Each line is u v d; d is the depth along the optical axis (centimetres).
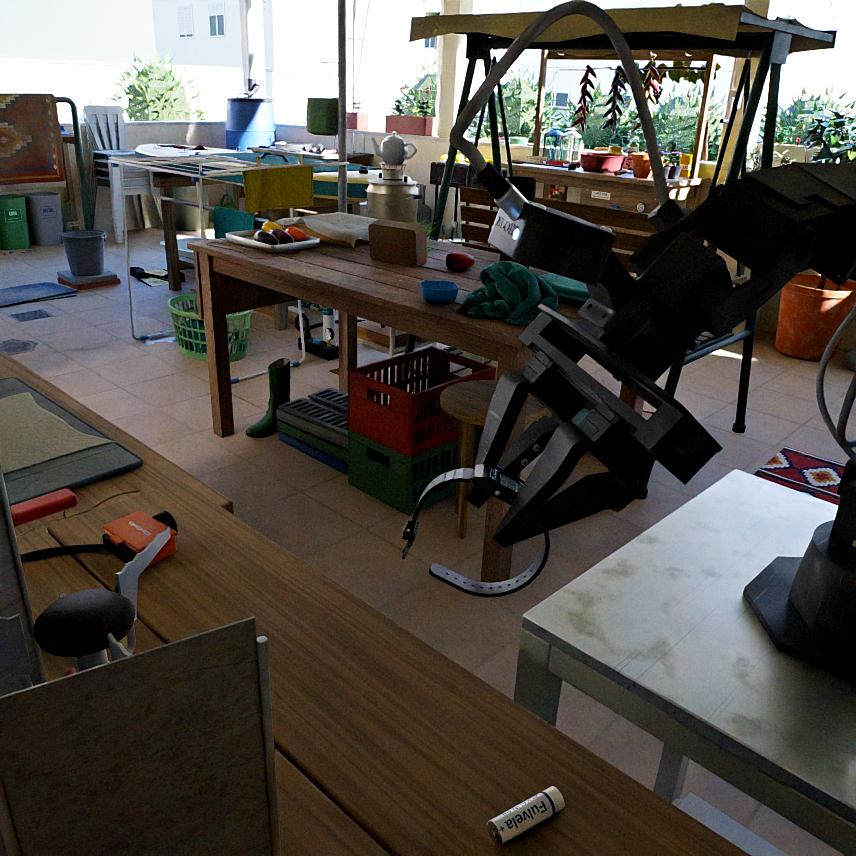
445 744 51.3
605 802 47.4
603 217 274.7
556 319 43.9
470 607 207.9
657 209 39.3
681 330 39.1
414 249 244.4
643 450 38.3
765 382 382.5
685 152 1211.0
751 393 367.3
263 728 27.2
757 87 236.4
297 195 325.8
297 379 362.6
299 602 64.9
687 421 34.5
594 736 167.3
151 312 457.7
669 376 258.1
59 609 35.6
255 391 346.8
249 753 27.3
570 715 172.8
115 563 69.0
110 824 25.2
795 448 310.7
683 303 37.4
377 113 1778.5
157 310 462.1
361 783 48.2
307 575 68.5
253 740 27.2
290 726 52.3
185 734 25.5
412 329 211.4
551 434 45.2
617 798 47.7
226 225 433.5
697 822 46.3
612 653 69.7
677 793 126.3
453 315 196.6
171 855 27.1
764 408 350.0
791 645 70.1
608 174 458.4
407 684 56.4
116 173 629.4
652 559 84.1
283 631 61.3
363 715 53.4
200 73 1443.1
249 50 723.0
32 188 489.7
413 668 58.0
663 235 39.7
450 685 56.4
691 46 253.0
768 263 38.8
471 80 311.6
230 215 429.2
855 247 41.5
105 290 501.5
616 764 160.4
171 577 67.4
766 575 80.4
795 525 91.9
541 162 509.4
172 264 498.3
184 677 24.6
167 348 397.7
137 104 1225.1
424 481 249.3
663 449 34.8
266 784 28.4
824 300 400.1
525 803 45.5
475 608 207.5
